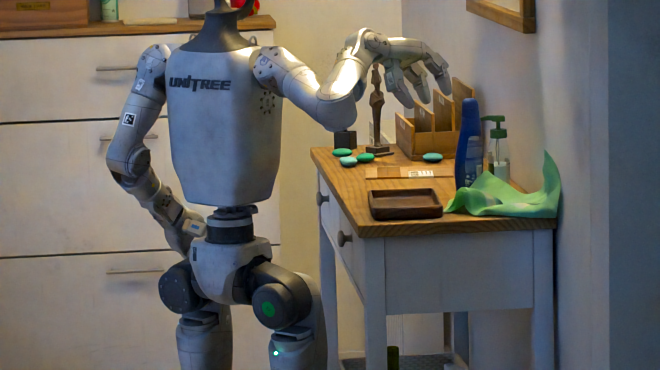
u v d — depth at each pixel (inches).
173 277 133.08
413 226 124.22
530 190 134.67
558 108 124.02
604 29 110.37
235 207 130.90
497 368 151.51
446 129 153.65
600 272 114.18
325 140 201.57
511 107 140.45
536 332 126.82
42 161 188.84
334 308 161.23
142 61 131.52
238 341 194.03
